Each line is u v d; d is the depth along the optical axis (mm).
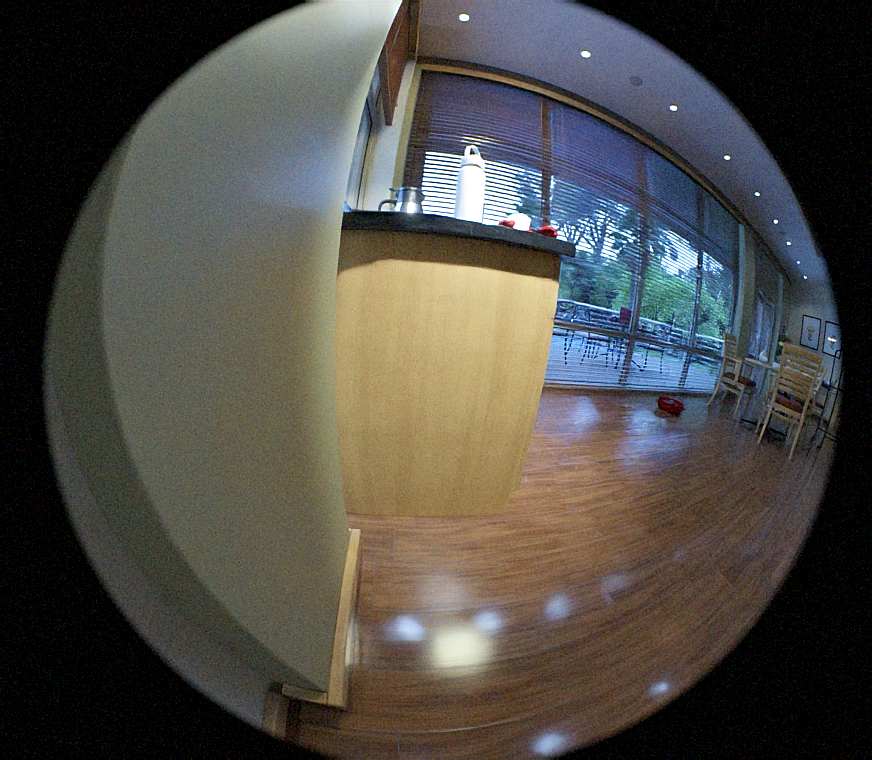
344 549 479
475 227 566
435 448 750
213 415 128
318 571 300
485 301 648
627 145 1716
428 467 767
